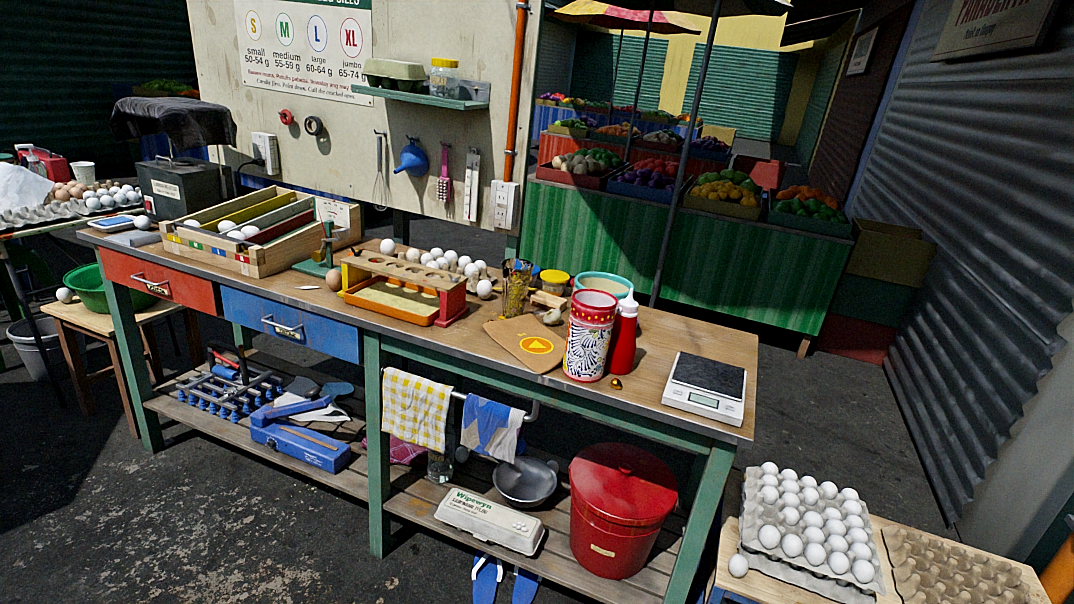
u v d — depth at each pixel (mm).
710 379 1140
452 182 1572
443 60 1337
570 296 1538
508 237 1580
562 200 3324
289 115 1665
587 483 1349
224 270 1433
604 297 1129
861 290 3080
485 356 1183
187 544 1605
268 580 1530
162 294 1534
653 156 5244
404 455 1683
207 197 1657
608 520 1278
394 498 1567
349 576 1570
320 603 1486
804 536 1203
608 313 1064
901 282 2973
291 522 1718
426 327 1272
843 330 3213
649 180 3343
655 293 3256
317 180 1752
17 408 2049
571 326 1097
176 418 1780
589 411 1166
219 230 1516
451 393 1302
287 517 1734
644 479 1383
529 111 1412
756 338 1423
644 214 3168
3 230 1808
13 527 1591
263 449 1687
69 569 1493
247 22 1631
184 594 1466
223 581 1512
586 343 1086
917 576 1205
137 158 5229
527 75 1380
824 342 3279
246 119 1769
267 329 1421
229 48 1692
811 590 1186
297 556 1610
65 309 1855
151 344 2213
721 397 1093
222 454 1952
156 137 4703
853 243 2821
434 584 1577
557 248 3453
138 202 2155
